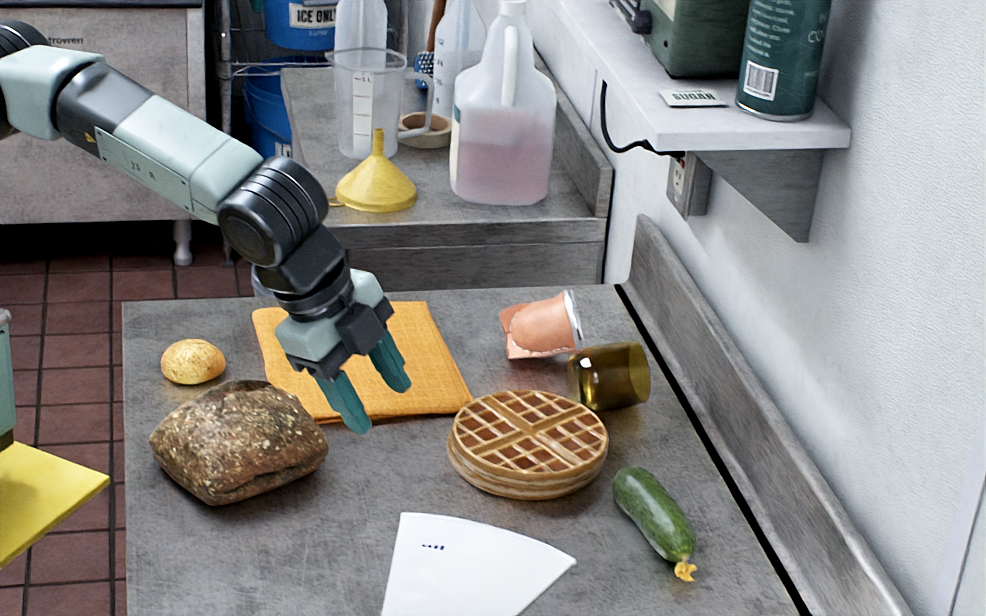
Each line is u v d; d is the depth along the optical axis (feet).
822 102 5.355
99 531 10.080
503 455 5.741
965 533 4.528
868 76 5.036
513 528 5.574
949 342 4.595
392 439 6.005
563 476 5.674
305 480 5.735
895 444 4.952
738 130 5.082
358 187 7.727
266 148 13.216
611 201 7.823
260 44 15.057
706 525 5.672
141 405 6.084
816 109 5.294
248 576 5.242
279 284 4.554
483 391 6.350
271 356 6.359
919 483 4.808
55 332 12.151
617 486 5.661
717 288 6.430
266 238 4.395
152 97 4.620
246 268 13.273
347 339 4.642
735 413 5.993
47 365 11.732
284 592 5.184
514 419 5.975
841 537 5.115
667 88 5.365
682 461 6.017
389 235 7.638
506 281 7.896
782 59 5.075
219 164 4.482
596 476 5.889
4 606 9.383
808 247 5.539
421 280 7.793
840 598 5.141
